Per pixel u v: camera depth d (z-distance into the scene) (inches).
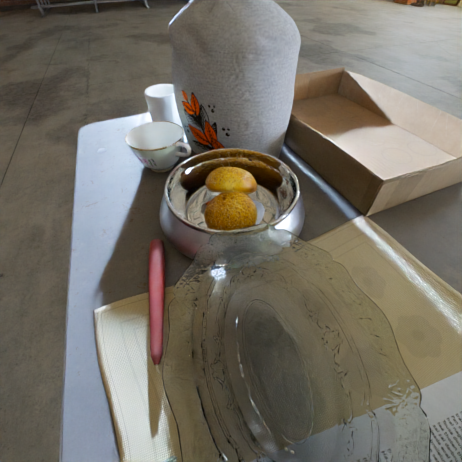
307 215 14.59
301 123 17.14
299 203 12.96
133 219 14.57
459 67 124.37
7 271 46.87
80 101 100.66
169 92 20.85
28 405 32.72
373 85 22.44
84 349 9.82
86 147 20.06
